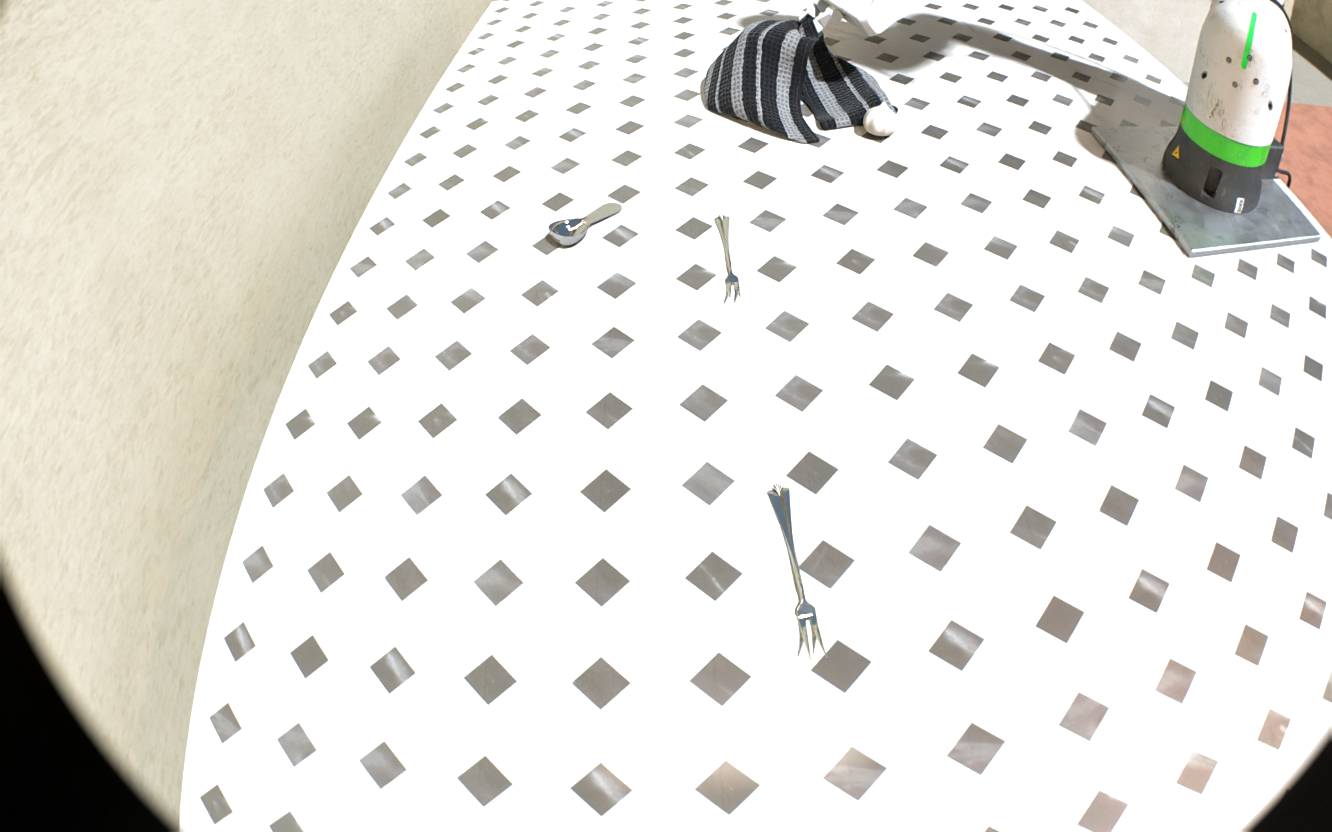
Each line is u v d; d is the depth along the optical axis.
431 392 0.611
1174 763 0.290
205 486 0.576
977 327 0.612
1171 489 0.454
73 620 0.325
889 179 0.794
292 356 0.801
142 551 0.449
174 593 0.478
